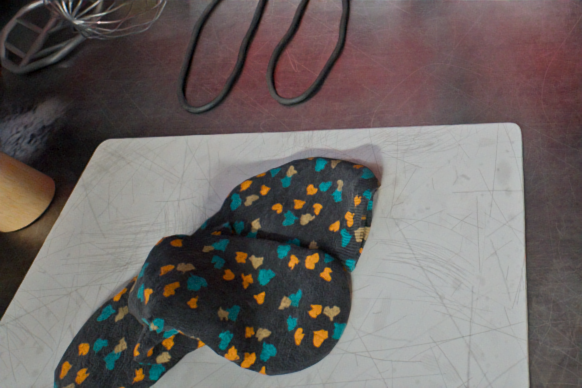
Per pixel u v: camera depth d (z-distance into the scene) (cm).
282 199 44.8
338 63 57.4
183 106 55.5
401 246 41.9
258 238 42.5
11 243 48.3
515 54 55.0
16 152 55.2
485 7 60.0
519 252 40.4
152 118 55.8
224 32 63.0
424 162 46.5
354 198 43.0
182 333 34.9
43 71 62.8
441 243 41.6
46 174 52.9
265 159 48.9
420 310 38.6
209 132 53.6
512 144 46.5
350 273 41.0
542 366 36.6
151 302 34.7
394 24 60.2
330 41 59.7
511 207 42.8
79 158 53.6
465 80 53.6
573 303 38.9
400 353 36.9
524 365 35.5
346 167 45.7
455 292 39.1
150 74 60.1
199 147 50.7
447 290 39.3
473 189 44.2
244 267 40.2
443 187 44.7
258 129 53.0
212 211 46.1
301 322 38.2
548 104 50.5
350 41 59.3
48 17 69.4
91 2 70.3
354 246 41.3
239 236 43.2
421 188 44.9
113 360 38.2
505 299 38.3
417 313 38.5
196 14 65.9
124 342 39.0
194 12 66.2
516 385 34.8
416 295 39.3
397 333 37.8
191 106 55.4
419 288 39.6
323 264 40.2
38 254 45.6
